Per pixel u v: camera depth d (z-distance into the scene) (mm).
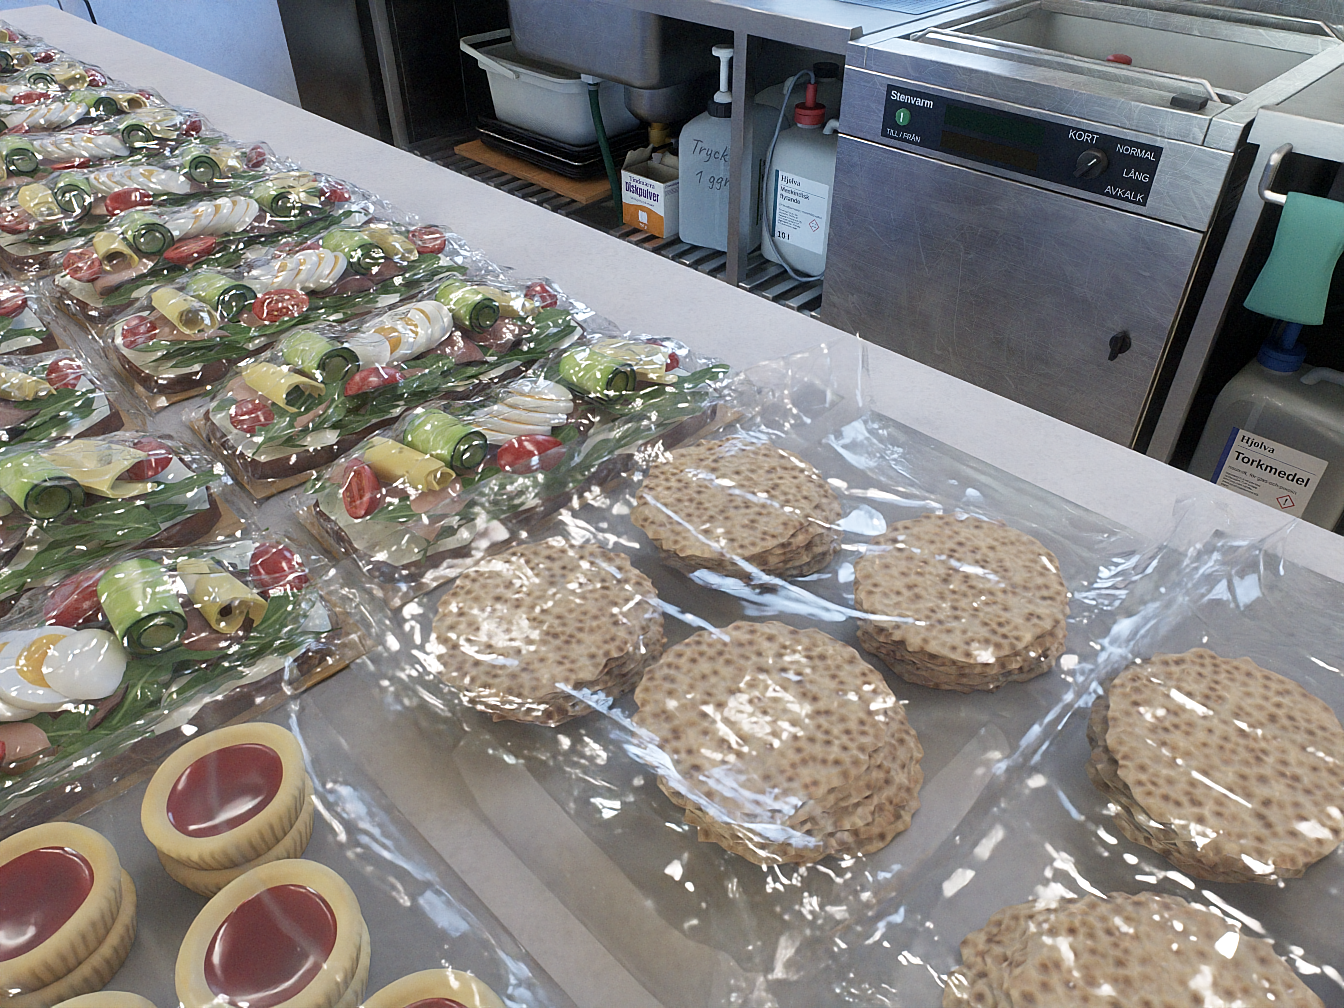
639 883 340
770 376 612
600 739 389
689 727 343
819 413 579
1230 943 286
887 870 344
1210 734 347
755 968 316
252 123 1017
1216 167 1304
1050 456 544
